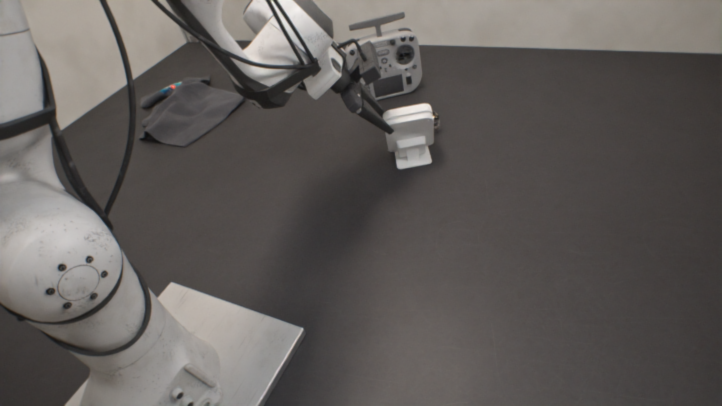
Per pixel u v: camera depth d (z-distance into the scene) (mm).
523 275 728
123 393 564
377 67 799
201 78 1505
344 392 641
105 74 1525
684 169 829
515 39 1263
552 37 1217
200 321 757
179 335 618
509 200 853
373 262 804
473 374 627
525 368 619
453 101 1134
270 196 992
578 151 917
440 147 1009
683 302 646
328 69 763
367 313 730
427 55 1339
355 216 898
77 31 1420
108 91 1545
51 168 480
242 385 659
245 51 691
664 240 727
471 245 792
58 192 442
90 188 1149
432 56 1329
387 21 1086
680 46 1101
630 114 972
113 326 509
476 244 791
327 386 653
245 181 1049
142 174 1152
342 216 905
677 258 699
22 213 391
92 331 493
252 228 928
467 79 1199
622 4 1094
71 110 1446
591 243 749
